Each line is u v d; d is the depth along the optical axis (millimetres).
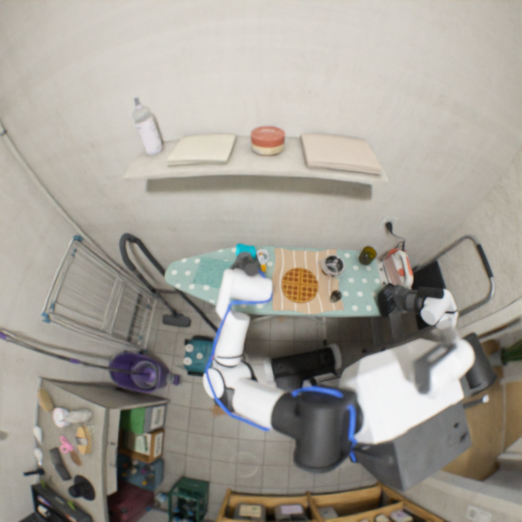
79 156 658
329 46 364
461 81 315
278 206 919
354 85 448
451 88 351
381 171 537
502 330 1233
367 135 581
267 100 524
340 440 305
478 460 877
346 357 1620
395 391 327
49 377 800
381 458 243
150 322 1784
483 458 864
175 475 1157
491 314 609
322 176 533
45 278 857
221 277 1023
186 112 557
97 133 583
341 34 327
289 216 970
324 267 957
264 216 982
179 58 405
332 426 299
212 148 558
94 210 962
